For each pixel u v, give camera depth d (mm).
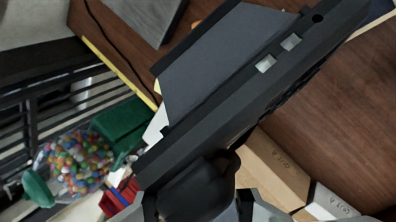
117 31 683
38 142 961
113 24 680
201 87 196
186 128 141
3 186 900
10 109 1115
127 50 694
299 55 126
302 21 129
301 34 129
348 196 513
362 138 446
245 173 523
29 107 740
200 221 125
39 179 553
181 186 129
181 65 223
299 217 518
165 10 496
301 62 127
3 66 581
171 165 139
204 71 203
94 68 909
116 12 573
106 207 2560
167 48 612
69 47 761
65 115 1318
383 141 424
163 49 621
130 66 709
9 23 621
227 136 146
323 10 126
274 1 430
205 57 210
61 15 764
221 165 149
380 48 367
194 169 133
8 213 1642
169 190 135
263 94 131
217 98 138
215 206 123
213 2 495
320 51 127
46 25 743
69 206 2678
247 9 210
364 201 495
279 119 530
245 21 204
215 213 125
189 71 213
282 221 117
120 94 1274
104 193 2283
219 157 166
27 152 1014
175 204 127
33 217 1760
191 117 141
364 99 416
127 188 2401
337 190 523
